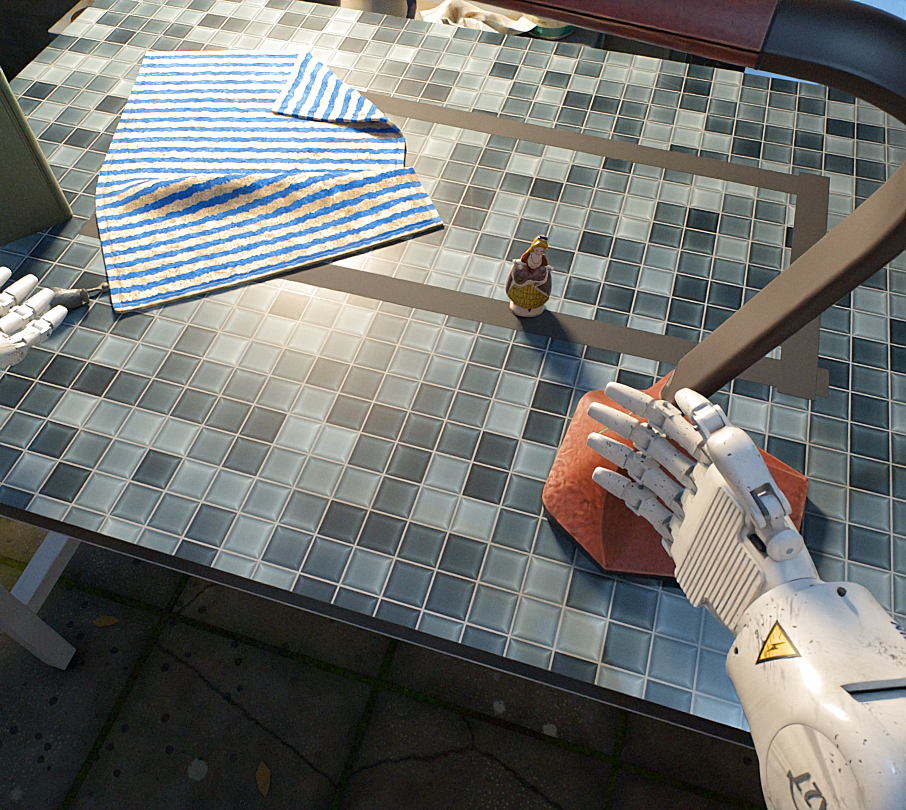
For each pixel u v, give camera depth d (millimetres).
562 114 941
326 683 1339
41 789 1251
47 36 2065
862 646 354
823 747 318
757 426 688
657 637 584
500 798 1237
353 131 921
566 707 1314
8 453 680
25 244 825
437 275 794
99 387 719
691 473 475
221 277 789
